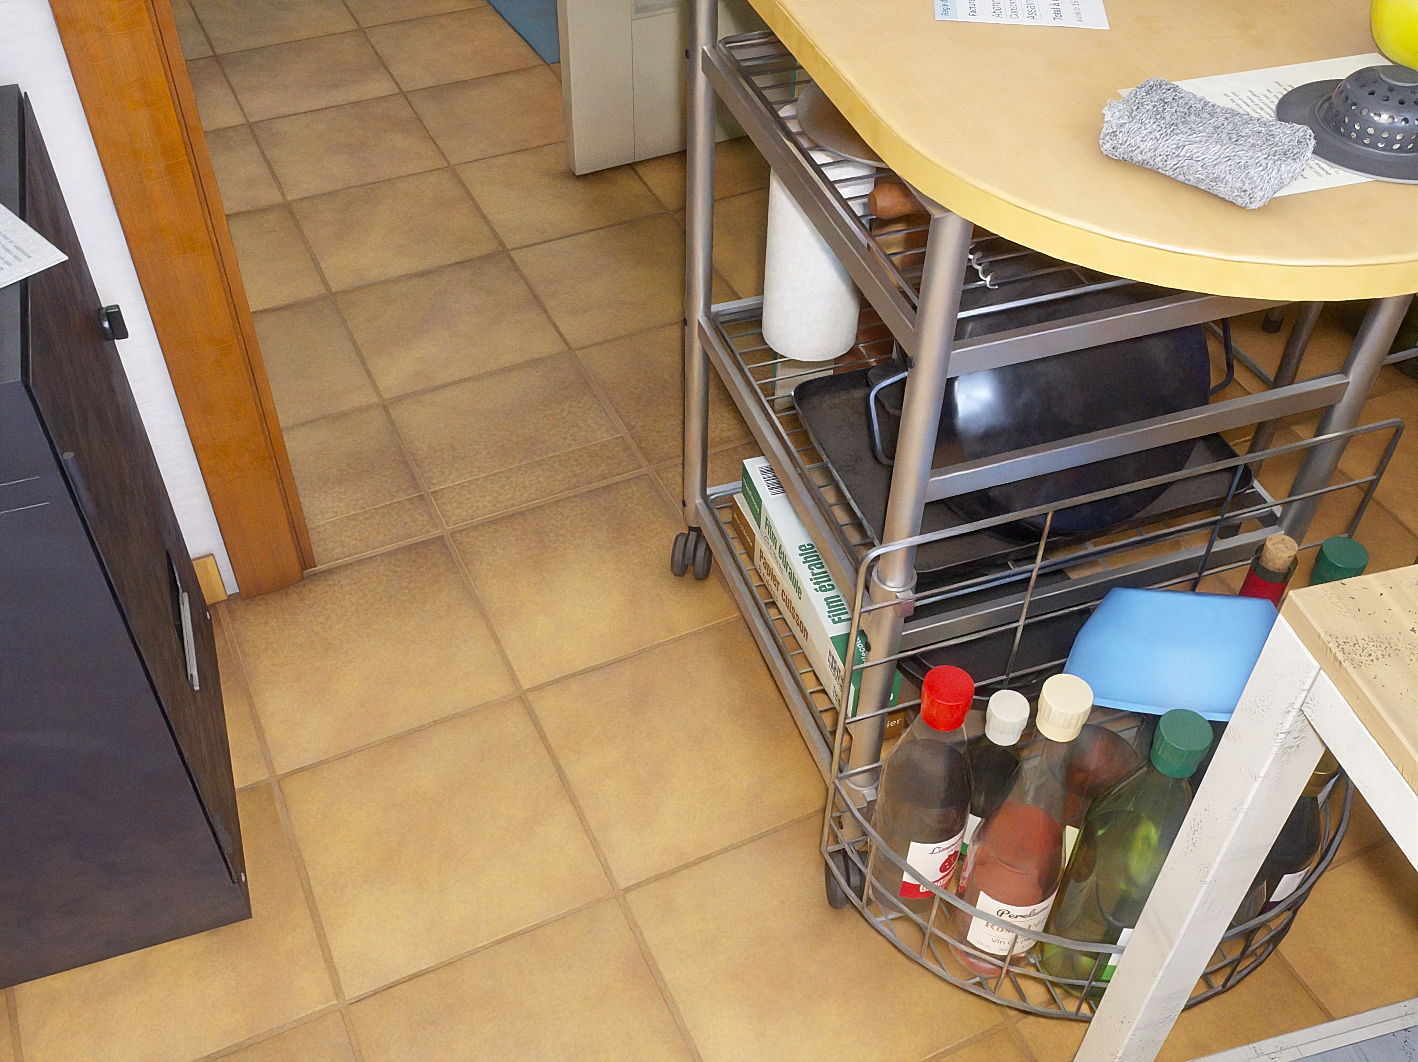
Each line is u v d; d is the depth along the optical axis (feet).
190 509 4.779
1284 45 2.813
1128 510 3.571
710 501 4.953
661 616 5.066
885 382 3.472
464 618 5.042
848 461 3.904
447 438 5.734
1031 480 3.481
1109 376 3.502
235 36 8.228
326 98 7.721
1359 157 2.486
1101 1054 3.098
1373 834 4.462
